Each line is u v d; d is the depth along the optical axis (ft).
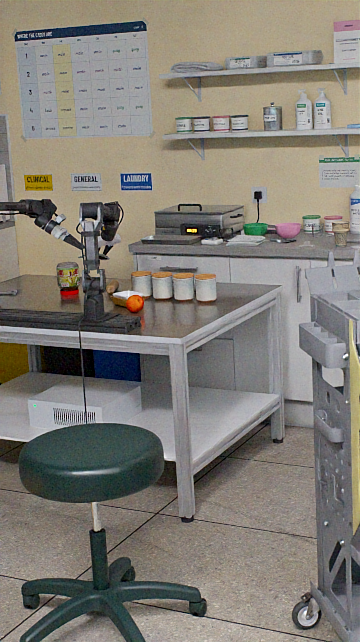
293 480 14.355
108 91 18.568
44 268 20.060
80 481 9.634
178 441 12.963
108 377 18.523
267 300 15.003
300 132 16.388
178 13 17.633
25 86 19.331
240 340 16.424
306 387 16.088
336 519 9.731
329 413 9.632
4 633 10.757
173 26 17.727
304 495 13.826
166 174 18.416
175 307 14.299
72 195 19.402
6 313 13.889
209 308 14.119
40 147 19.485
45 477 9.740
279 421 15.717
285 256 15.617
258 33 17.074
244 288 15.309
